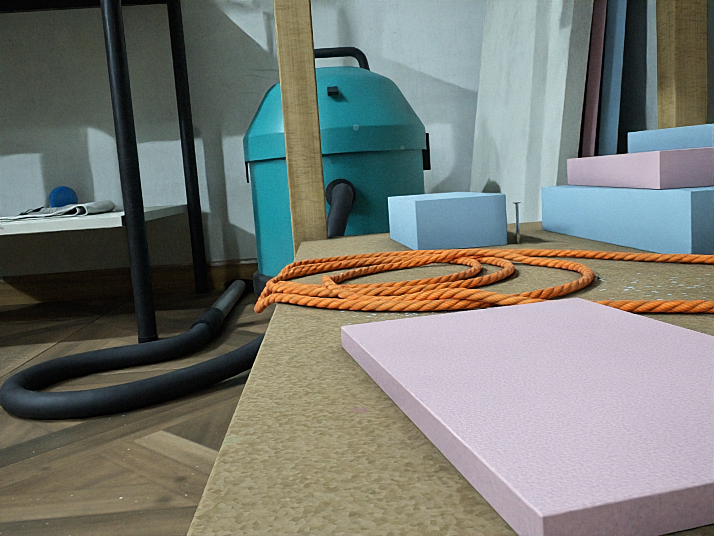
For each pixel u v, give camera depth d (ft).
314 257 2.165
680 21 2.726
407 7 5.349
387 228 3.764
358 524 0.481
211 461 2.059
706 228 1.564
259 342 2.919
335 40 5.356
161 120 5.371
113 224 3.610
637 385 0.637
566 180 3.314
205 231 5.497
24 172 5.373
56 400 2.507
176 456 2.116
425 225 2.097
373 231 3.726
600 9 3.267
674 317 1.029
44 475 2.042
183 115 5.167
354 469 0.572
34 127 5.334
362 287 1.427
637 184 1.830
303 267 1.795
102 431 2.387
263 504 0.521
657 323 0.868
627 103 3.718
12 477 2.043
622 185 1.946
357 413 0.708
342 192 3.349
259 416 0.719
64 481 1.988
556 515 0.417
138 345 3.241
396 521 0.482
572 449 0.505
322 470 0.575
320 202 2.751
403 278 1.601
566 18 3.298
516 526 0.450
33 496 1.902
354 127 3.608
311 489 0.541
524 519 0.437
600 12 3.269
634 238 1.833
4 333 4.293
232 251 5.527
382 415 0.697
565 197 2.293
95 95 5.325
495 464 0.489
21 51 5.258
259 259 4.061
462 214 2.107
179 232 5.488
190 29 5.295
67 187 5.094
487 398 0.630
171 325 4.171
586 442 0.516
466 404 0.618
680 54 2.742
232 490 0.549
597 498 0.429
